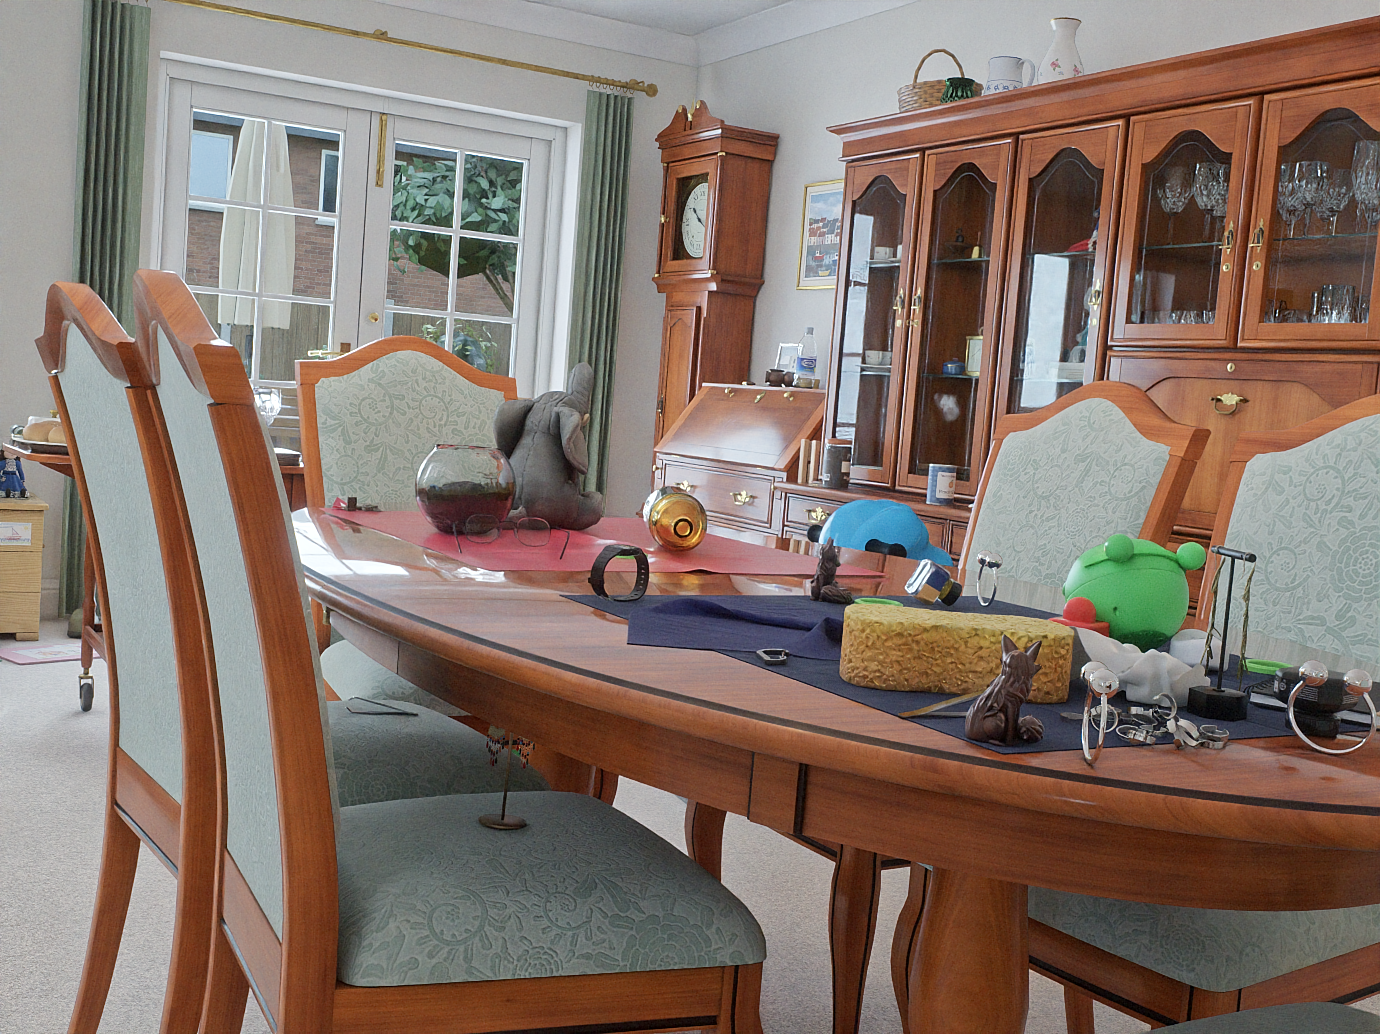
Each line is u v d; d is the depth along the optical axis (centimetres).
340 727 197.0
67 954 245.4
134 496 175.6
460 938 138.3
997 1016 144.2
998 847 109.7
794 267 584.6
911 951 186.2
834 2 559.8
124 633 193.8
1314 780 102.5
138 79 535.4
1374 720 108.8
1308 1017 124.7
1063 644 122.2
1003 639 106.0
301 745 129.6
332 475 280.9
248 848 152.4
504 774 193.2
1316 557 192.9
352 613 152.3
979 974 144.0
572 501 237.4
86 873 284.2
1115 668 125.8
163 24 545.7
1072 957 164.8
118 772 201.1
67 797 331.5
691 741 125.0
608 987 143.0
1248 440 209.8
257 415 123.3
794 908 295.5
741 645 139.2
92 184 528.2
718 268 590.7
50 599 546.7
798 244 582.6
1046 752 104.7
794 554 229.6
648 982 144.3
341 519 230.7
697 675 123.6
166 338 138.1
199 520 150.9
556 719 138.1
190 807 172.9
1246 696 122.1
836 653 137.8
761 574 200.4
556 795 175.1
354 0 578.2
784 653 131.9
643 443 660.7
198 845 173.8
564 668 123.9
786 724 108.7
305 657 128.4
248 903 150.3
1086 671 103.2
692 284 603.5
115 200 536.8
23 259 531.7
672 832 340.6
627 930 143.8
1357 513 190.3
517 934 140.2
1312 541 194.1
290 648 127.6
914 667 122.9
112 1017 223.4
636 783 381.0
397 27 587.5
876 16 543.0
